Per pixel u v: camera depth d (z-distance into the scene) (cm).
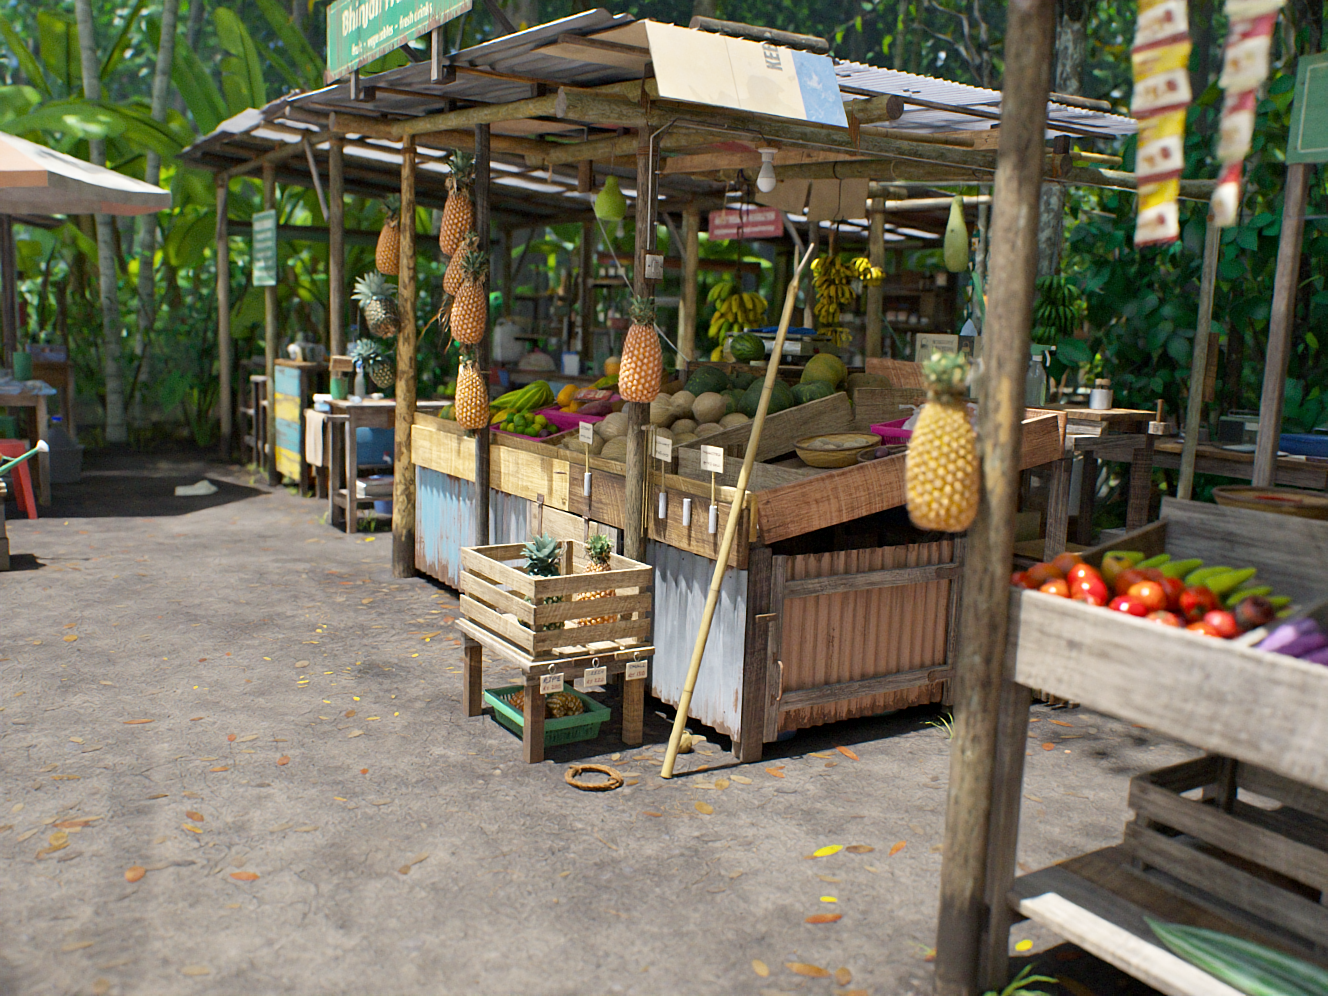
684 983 222.3
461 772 321.3
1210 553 233.0
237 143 828.6
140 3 1239.8
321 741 340.7
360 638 450.2
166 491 790.6
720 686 341.0
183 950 227.4
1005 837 218.9
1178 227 652.5
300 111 657.2
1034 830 297.0
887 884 265.1
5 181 634.8
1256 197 759.7
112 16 2301.3
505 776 319.7
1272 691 168.7
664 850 278.2
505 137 555.6
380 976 220.9
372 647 438.6
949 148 412.2
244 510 727.1
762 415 320.9
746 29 335.7
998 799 218.0
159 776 311.1
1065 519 396.8
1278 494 246.9
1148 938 206.0
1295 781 232.5
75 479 818.7
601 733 355.8
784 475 344.0
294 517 707.8
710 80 302.1
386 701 378.0
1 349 1003.3
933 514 197.3
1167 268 1245.8
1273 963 191.9
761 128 366.2
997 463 200.6
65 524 659.9
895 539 708.0
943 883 215.0
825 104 322.2
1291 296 250.0
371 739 343.8
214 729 347.3
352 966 224.0
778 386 419.8
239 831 280.1
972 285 479.7
